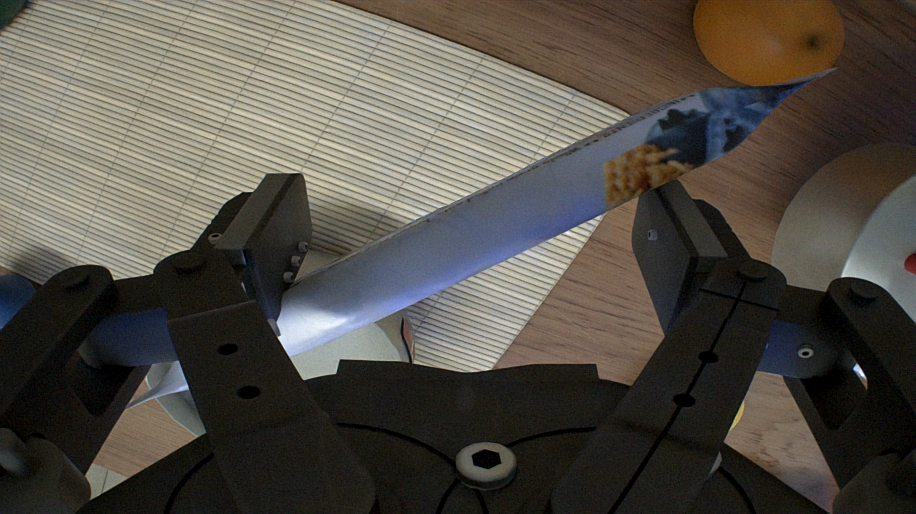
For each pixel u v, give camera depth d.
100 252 0.330
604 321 0.345
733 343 0.073
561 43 0.294
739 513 0.056
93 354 0.097
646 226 0.130
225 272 0.096
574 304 0.341
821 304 0.092
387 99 0.302
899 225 0.196
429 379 0.077
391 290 0.119
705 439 0.059
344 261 0.122
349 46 0.292
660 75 0.298
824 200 0.233
